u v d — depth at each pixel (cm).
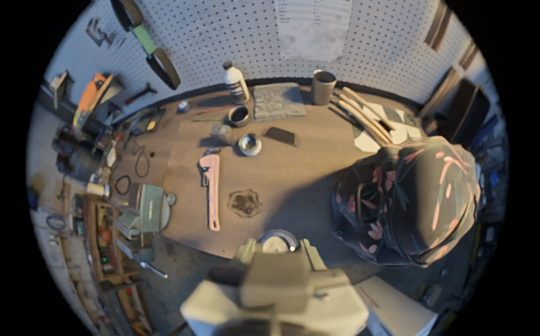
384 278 85.0
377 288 67.4
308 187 38.0
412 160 12.5
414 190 11.1
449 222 6.4
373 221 17.5
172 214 41.2
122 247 22.7
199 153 46.2
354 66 33.2
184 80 44.3
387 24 13.5
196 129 49.7
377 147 37.8
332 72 38.4
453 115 18.8
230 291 5.6
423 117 36.2
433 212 8.3
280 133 42.8
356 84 42.9
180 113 54.5
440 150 9.3
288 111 45.3
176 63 35.6
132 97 45.6
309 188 37.9
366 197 20.2
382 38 18.9
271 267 5.8
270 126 44.5
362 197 20.7
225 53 36.5
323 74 38.1
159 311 95.1
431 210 8.6
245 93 45.4
